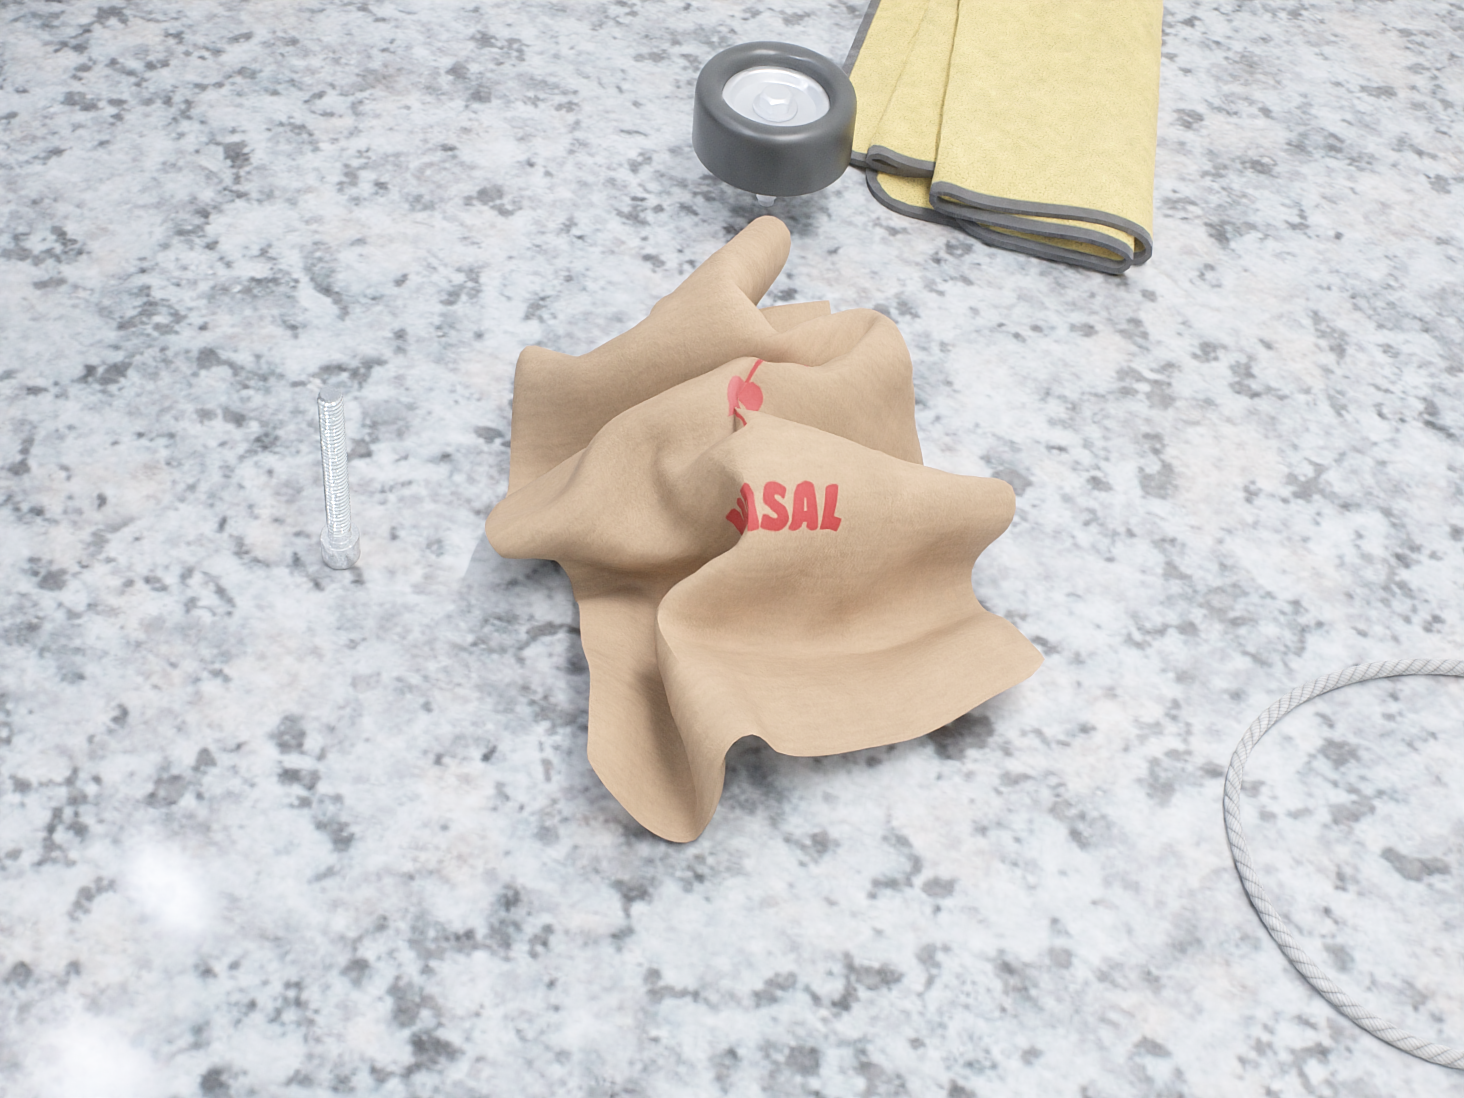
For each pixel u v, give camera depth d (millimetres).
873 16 838
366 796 562
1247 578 645
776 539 565
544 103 784
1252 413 698
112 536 618
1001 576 637
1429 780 596
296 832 552
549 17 824
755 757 582
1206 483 673
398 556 622
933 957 543
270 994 519
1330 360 721
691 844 561
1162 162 792
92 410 654
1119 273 739
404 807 561
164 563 613
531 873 550
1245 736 596
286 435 653
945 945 545
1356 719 610
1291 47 857
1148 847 572
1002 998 536
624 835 561
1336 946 555
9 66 775
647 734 573
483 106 780
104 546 615
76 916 529
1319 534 661
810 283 724
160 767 563
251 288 699
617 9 832
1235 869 569
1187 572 645
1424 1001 545
